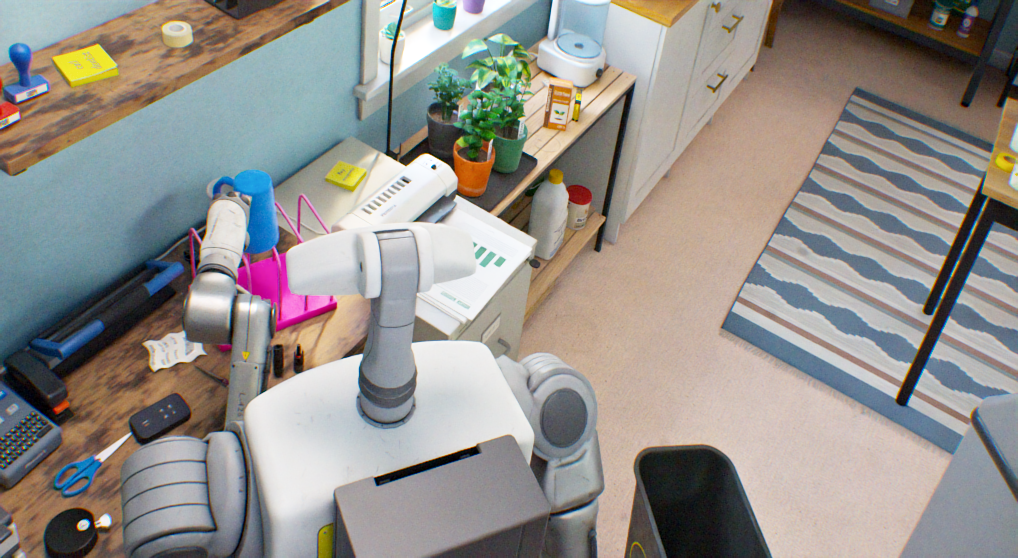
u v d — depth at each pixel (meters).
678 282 3.328
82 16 1.530
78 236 1.692
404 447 0.981
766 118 4.332
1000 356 3.277
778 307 3.298
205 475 0.981
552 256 3.077
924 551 2.240
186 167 1.880
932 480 2.800
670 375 2.969
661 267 3.378
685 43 3.280
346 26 2.193
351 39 2.230
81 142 1.621
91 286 1.765
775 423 2.880
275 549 0.929
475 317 1.963
